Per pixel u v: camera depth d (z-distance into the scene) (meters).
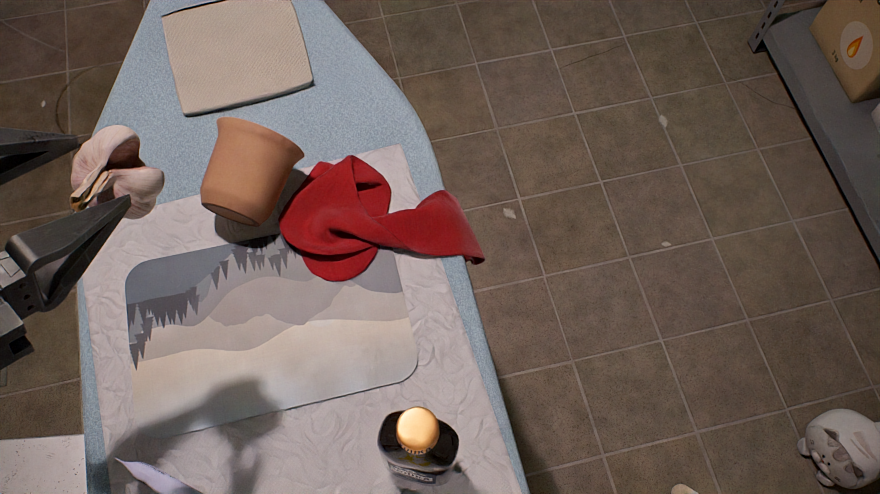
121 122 0.806
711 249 1.737
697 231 1.756
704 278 1.706
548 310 1.664
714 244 1.744
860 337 1.655
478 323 0.722
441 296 0.730
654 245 1.738
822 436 1.456
